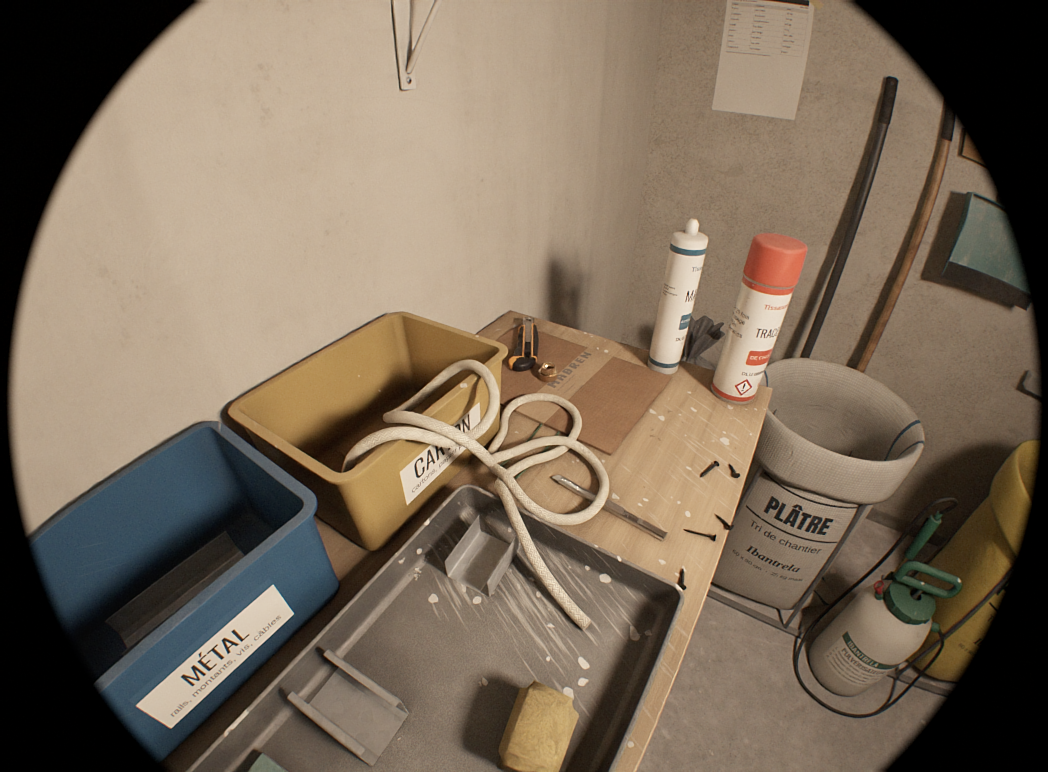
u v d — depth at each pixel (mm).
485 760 309
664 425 614
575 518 471
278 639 363
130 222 327
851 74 883
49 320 294
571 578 431
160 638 253
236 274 425
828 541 940
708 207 1237
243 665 336
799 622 1179
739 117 1072
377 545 448
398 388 646
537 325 840
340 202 499
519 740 289
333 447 571
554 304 1065
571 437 575
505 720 332
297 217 461
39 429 307
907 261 988
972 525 925
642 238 1393
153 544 401
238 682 337
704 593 420
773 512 969
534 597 415
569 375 702
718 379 652
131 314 353
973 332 1004
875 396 1003
